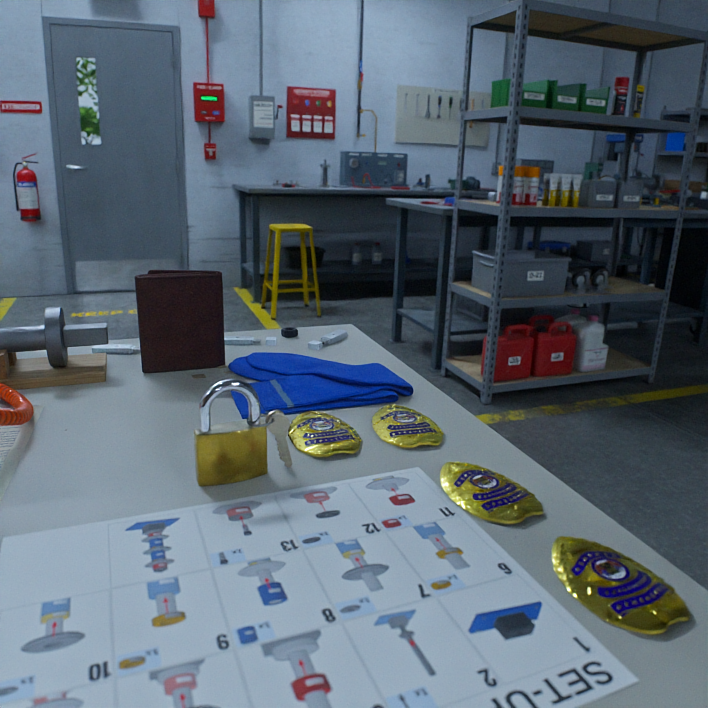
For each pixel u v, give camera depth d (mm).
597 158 6376
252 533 366
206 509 389
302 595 315
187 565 335
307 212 5465
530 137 6022
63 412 527
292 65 5037
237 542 357
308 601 311
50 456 450
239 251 5357
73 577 320
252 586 320
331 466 452
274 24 4890
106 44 4507
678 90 6484
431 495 415
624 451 2503
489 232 6064
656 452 2500
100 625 288
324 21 5017
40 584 313
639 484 2240
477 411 2870
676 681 265
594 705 253
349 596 315
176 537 359
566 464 2380
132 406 546
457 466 445
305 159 5315
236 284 5436
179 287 612
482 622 300
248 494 410
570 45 5870
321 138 5297
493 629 295
